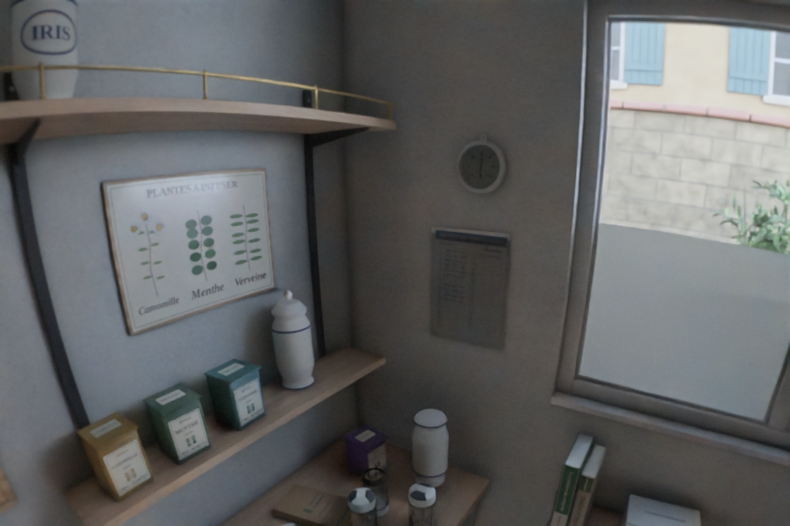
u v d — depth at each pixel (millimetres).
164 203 765
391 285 1287
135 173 699
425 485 1078
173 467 787
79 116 437
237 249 959
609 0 732
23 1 333
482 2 838
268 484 1236
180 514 966
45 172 548
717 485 970
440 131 1027
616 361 1070
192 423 803
